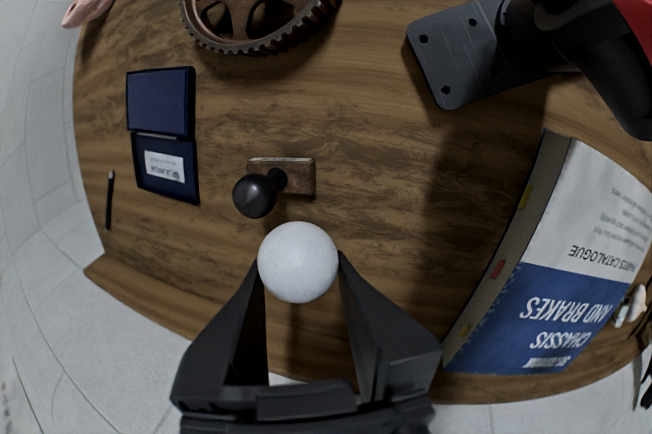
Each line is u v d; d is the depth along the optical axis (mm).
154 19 178
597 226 145
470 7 127
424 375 78
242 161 233
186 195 265
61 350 186
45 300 244
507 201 197
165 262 335
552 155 151
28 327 146
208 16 174
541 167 165
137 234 325
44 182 427
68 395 122
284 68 188
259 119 211
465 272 237
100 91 228
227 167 239
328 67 182
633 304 170
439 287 251
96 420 128
